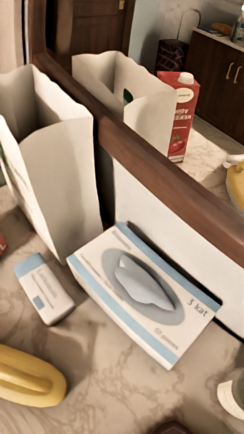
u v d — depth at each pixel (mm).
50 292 263
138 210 344
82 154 276
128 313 254
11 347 196
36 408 156
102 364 235
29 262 280
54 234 283
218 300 320
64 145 251
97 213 350
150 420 198
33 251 314
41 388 154
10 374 139
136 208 346
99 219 360
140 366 251
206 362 282
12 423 130
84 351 239
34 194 227
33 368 175
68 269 319
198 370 270
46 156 233
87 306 289
